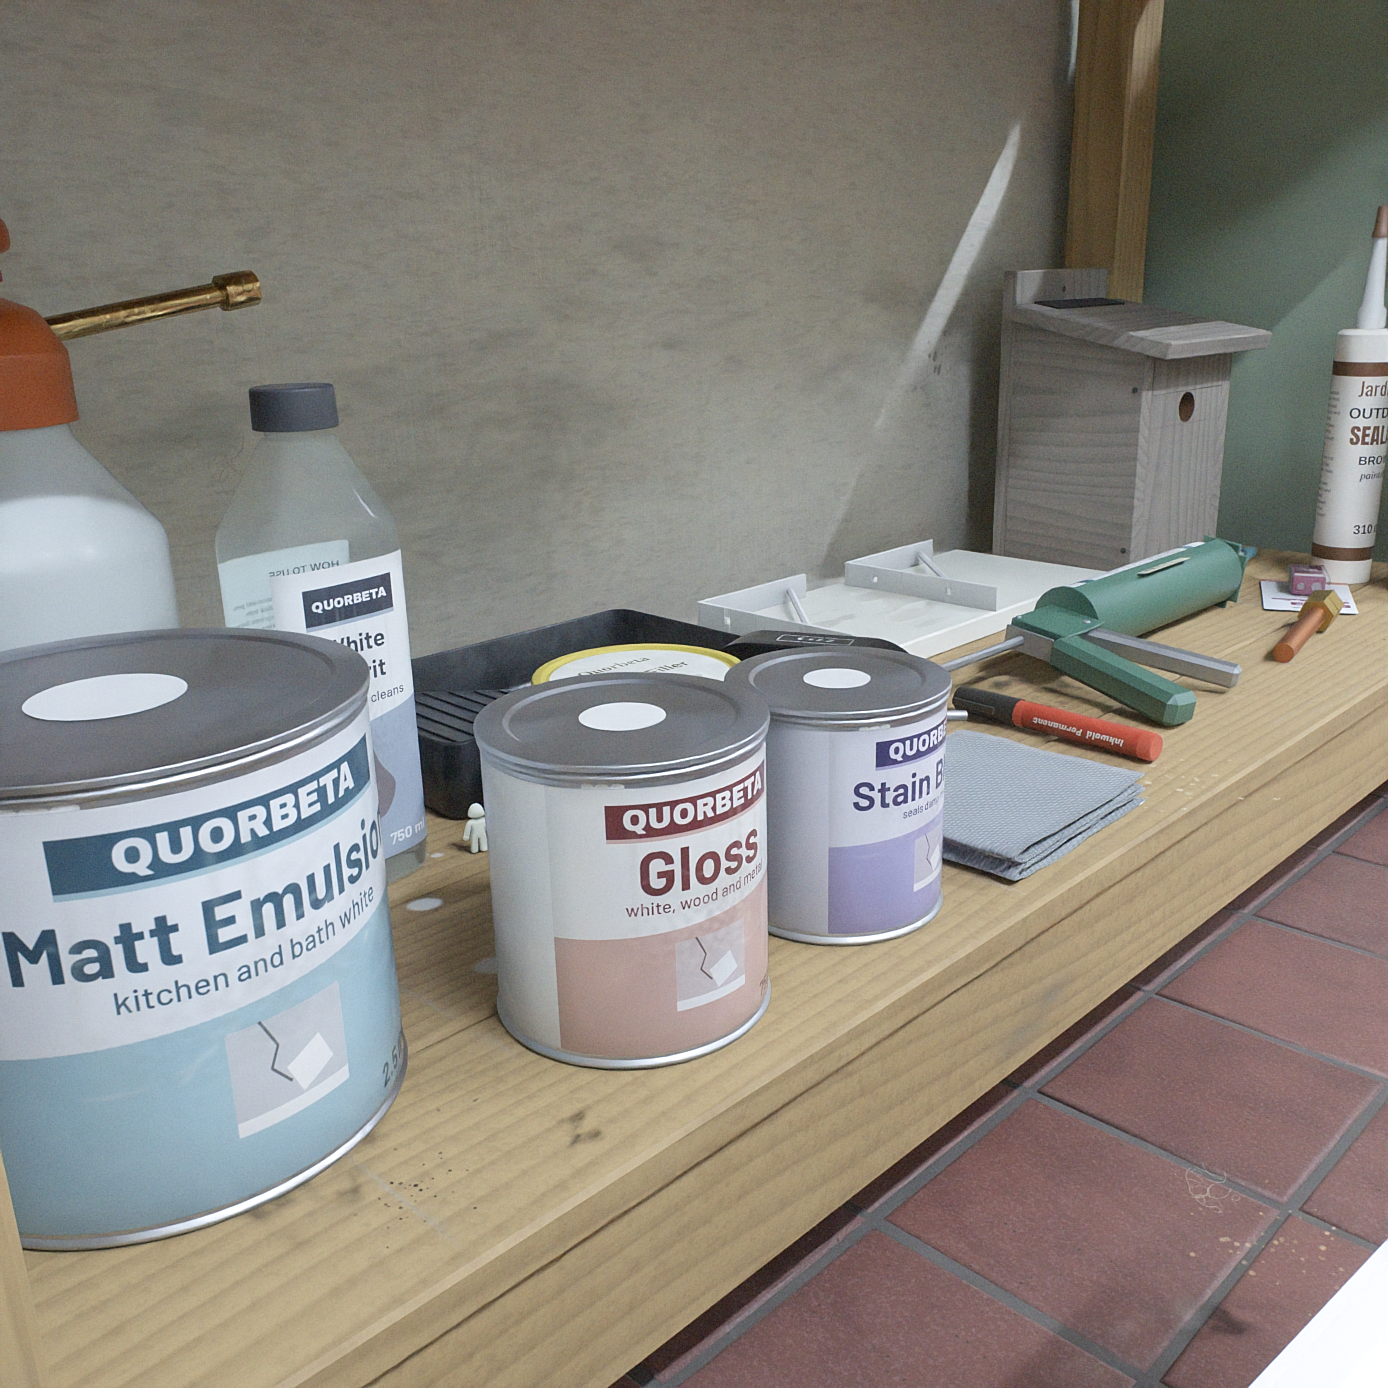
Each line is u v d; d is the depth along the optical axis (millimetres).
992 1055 616
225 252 774
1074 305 1229
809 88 1091
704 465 1091
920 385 1277
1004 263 1338
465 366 907
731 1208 492
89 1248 406
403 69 832
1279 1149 764
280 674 461
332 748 421
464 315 898
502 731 491
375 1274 395
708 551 1113
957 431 1336
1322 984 935
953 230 1267
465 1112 470
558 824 467
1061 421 1211
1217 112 1353
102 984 383
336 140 809
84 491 587
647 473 1047
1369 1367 158
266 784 397
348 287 834
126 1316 381
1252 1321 642
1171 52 1371
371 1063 458
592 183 953
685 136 1006
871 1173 559
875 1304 660
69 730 409
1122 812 702
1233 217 1366
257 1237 411
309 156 799
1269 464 1399
